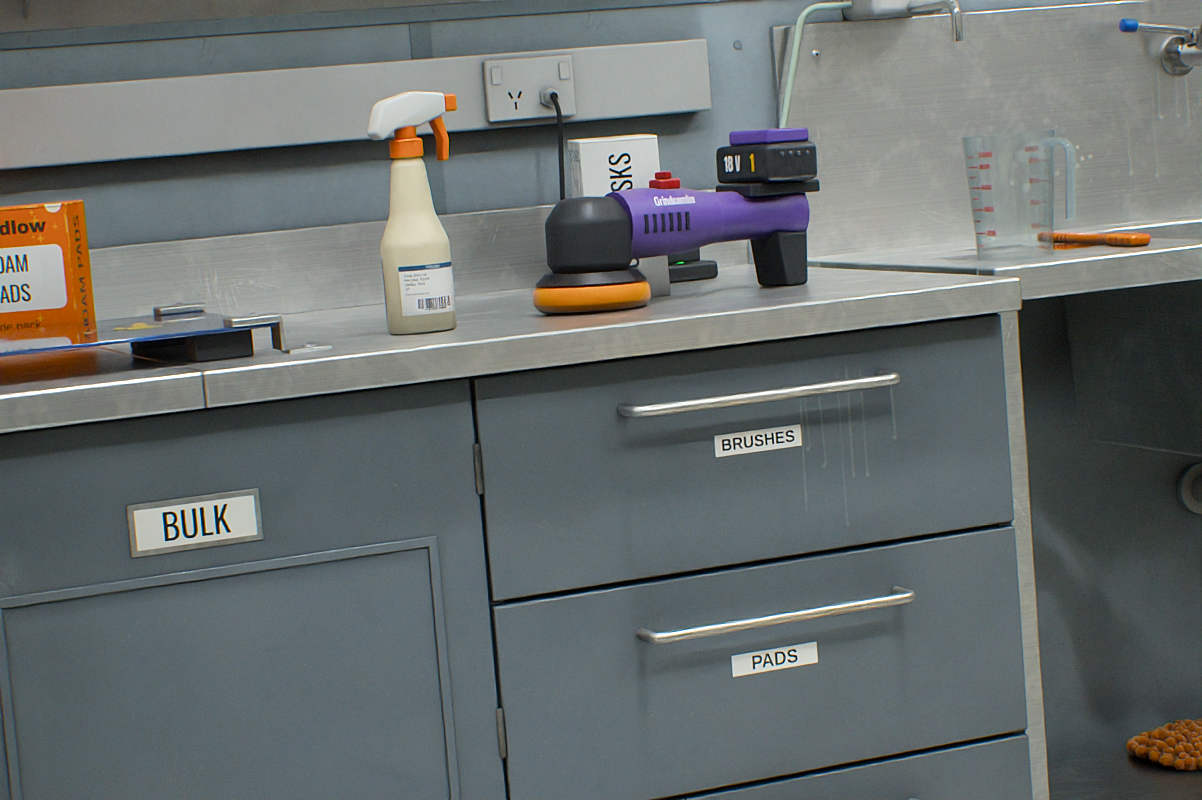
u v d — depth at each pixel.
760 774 2.879
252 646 2.652
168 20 3.246
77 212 3.030
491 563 2.744
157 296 3.249
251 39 3.284
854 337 2.888
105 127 3.180
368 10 3.336
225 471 2.630
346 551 2.680
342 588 2.684
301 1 3.308
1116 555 3.818
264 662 2.658
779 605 2.875
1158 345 3.423
